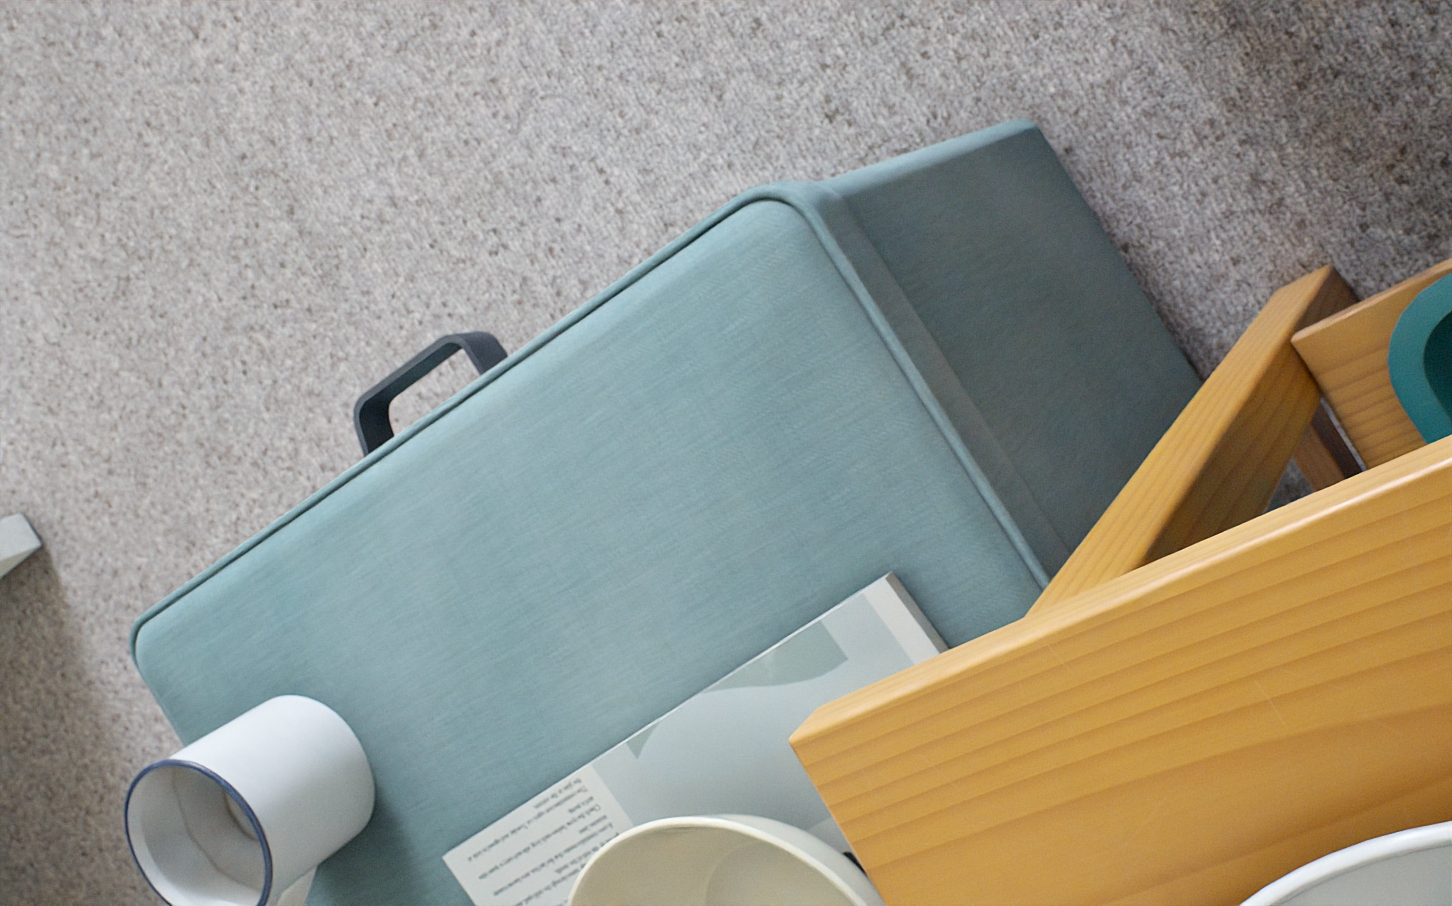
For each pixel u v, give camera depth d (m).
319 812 0.755
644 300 0.663
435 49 1.138
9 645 1.512
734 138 1.056
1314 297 0.833
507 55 1.114
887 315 0.637
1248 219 0.929
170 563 1.392
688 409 0.661
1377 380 0.731
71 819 1.540
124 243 1.316
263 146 1.227
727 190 1.068
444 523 0.735
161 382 1.339
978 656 0.362
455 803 0.769
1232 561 0.330
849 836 0.389
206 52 1.227
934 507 0.629
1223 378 0.712
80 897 1.565
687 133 1.069
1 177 1.355
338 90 1.183
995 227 0.798
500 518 0.719
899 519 0.636
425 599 0.749
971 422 0.647
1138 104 0.939
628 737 0.715
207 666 0.828
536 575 0.716
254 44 1.205
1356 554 0.319
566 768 0.734
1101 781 0.356
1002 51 0.965
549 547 0.709
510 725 0.743
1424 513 0.312
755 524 0.660
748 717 0.677
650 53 1.066
